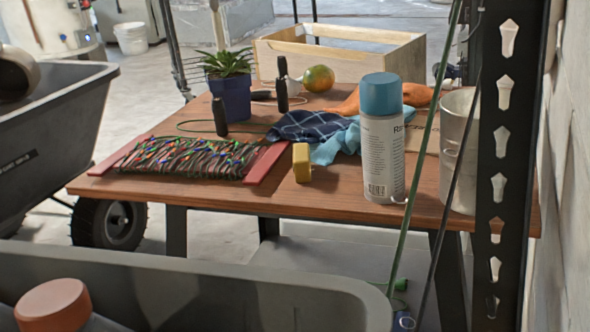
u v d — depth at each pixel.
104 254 0.450
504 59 0.373
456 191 0.832
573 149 0.753
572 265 0.698
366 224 0.979
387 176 0.855
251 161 0.998
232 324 0.430
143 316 0.449
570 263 0.717
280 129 1.061
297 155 0.952
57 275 0.457
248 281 0.412
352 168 0.992
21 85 1.880
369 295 0.388
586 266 0.593
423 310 0.768
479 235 0.437
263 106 1.300
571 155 0.770
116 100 3.794
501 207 0.422
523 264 0.396
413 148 1.043
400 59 2.692
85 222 1.925
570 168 0.772
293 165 0.935
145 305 0.445
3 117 1.599
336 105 1.282
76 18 4.097
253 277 0.412
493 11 0.361
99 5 5.006
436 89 0.508
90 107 1.943
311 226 2.041
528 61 0.369
